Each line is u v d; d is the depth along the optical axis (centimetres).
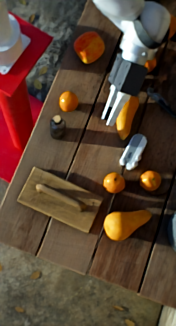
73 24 211.8
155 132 106.0
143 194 101.3
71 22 212.0
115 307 175.2
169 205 100.9
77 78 108.8
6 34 103.6
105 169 102.4
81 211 96.9
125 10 77.2
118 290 177.3
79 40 104.3
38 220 98.0
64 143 103.7
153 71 110.7
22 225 97.5
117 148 104.1
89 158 103.0
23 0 213.5
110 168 102.6
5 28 101.2
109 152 103.7
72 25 211.5
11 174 187.1
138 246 97.8
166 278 96.2
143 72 85.7
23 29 115.5
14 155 189.6
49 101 106.6
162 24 82.1
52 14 212.6
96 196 98.8
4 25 99.9
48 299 174.6
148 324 174.4
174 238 94.1
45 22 211.1
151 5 81.2
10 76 111.4
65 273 177.9
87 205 98.1
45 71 203.3
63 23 211.6
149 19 81.0
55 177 99.5
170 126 106.7
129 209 100.1
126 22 85.9
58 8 213.8
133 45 83.6
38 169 99.7
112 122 92.1
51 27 210.5
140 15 81.7
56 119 94.6
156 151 104.6
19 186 100.0
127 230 92.7
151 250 98.9
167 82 110.1
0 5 92.5
